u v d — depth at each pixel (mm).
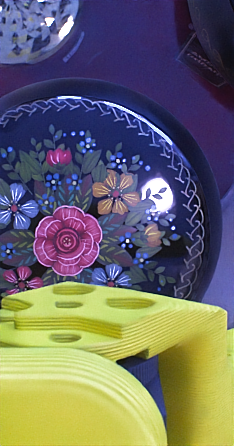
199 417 76
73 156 170
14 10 346
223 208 442
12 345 59
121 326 60
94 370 51
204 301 338
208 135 436
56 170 170
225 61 188
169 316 66
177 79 431
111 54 428
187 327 69
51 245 172
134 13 424
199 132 436
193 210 175
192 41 342
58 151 170
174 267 176
